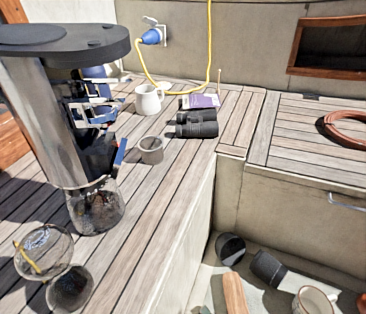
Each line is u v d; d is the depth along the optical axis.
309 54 1.180
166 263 0.534
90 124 0.404
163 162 0.765
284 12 0.955
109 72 1.245
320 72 1.004
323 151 0.774
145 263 0.528
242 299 0.812
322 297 0.793
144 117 0.971
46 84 0.342
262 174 0.753
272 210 0.857
